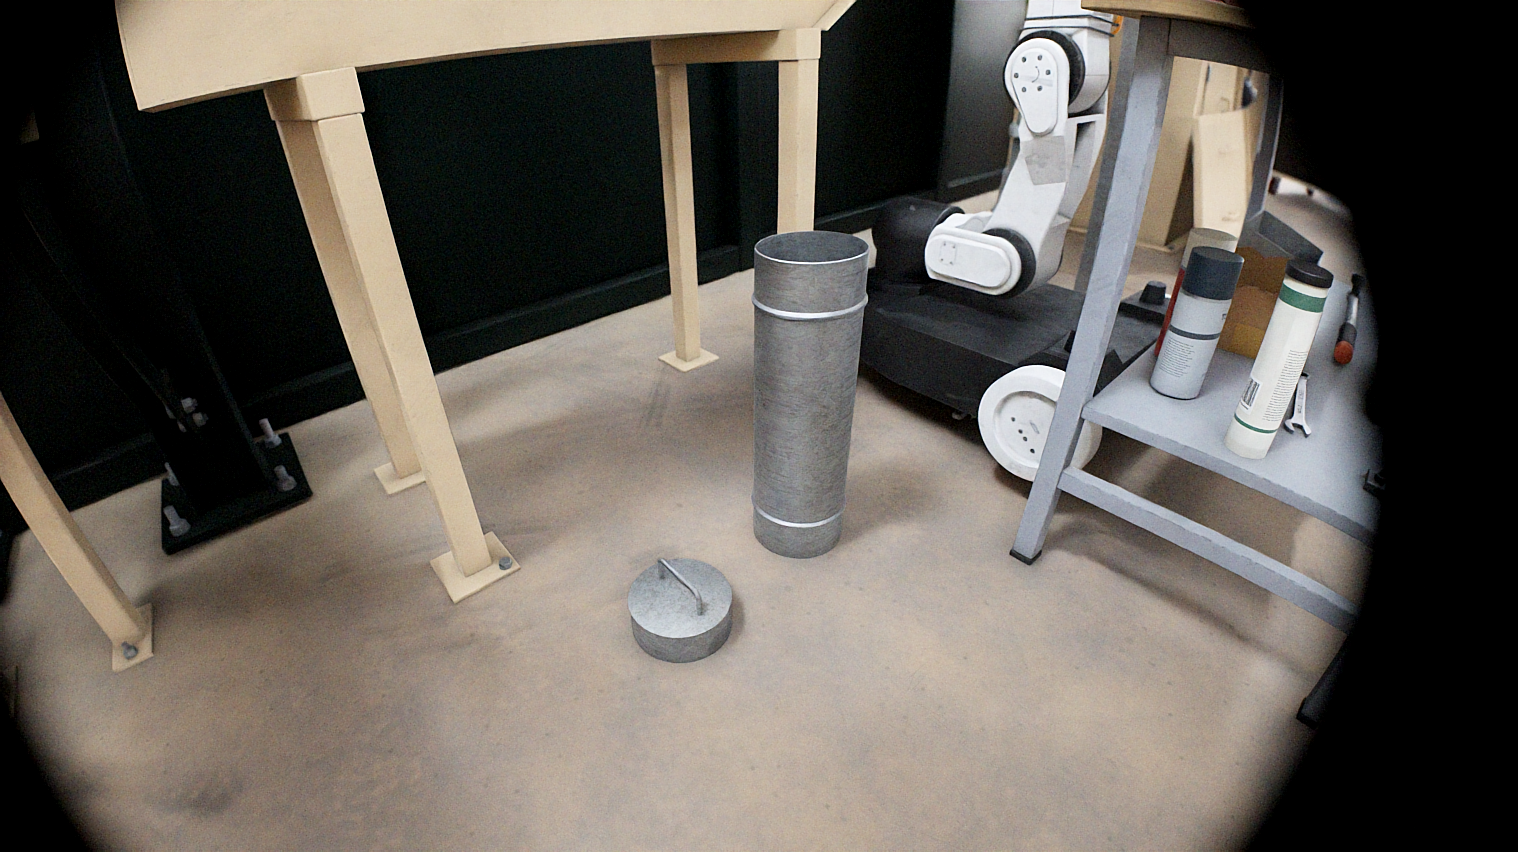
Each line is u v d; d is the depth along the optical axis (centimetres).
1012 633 85.9
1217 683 74.1
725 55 113.0
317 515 121.1
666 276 206.8
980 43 269.4
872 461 123.3
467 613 97.1
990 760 70.5
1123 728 71.3
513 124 162.8
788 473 93.3
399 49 69.7
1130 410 78.6
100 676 87.7
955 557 99.6
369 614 98.0
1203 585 88.6
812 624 90.6
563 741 77.7
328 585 104.1
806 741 75.3
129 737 78.4
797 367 83.3
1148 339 106.0
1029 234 111.0
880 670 83.0
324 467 135.9
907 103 254.9
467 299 175.1
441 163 155.9
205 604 101.3
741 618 92.6
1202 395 80.3
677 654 85.5
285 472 123.0
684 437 135.7
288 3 60.8
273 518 121.2
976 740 72.9
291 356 152.2
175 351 111.1
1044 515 91.1
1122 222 67.8
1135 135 62.9
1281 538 94.2
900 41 237.6
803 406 86.3
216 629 96.3
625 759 75.1
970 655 83.6
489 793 72.1
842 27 216.9
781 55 103.2
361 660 90.2
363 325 111.6
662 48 125.6
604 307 196.7
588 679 85.4
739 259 223.9
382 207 72.6
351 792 72.5
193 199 125.6
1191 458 71.0
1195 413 76.7
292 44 62.8
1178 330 76.5
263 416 147.7
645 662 87.2
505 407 153.0
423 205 157.5
